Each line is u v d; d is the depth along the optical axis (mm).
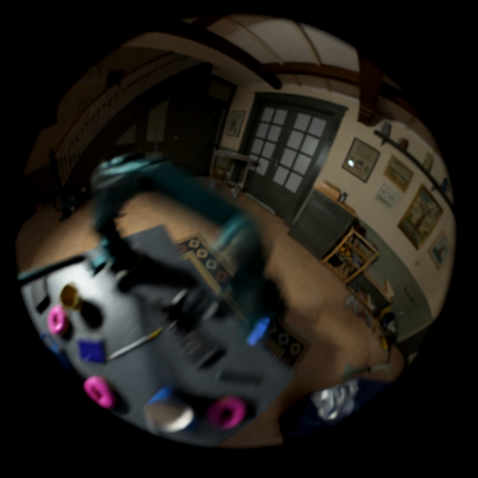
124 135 1403
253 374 218
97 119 1085
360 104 571
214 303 380
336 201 1446
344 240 1473
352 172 1310
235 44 456
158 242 499
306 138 1710
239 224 101
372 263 1366
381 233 1189
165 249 485
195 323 313
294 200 2325
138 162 117
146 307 297
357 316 1121
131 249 330
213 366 223
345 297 1386
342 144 1252
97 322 183
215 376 200
